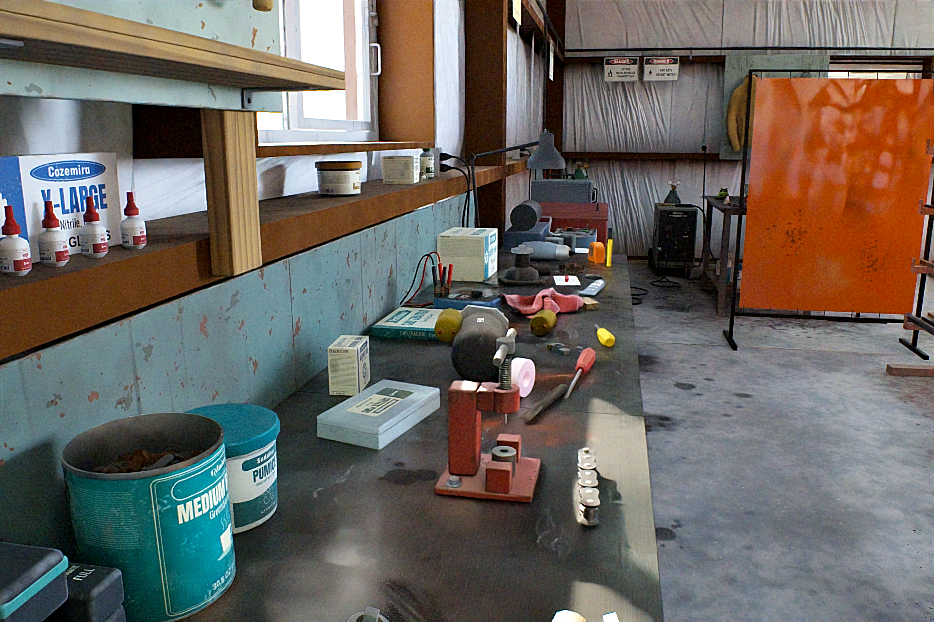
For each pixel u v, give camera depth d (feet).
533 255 9.075
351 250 5.257
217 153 3.297
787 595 7.110
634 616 2.307
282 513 2.960
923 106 14.372
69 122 3.385
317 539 2.767
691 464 10.089
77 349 2.534
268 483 2.868
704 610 6.909
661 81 25.603
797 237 15.453
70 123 3.393
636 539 2.763
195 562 2.273
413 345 5.393
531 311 6.231
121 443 2.543
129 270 2.843
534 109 22.875
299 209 4.786
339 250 5.022
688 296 20.926
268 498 2.880
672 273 24.516
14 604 1.717
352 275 5.301
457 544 2.736
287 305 4.239
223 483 2.387
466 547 2.716
